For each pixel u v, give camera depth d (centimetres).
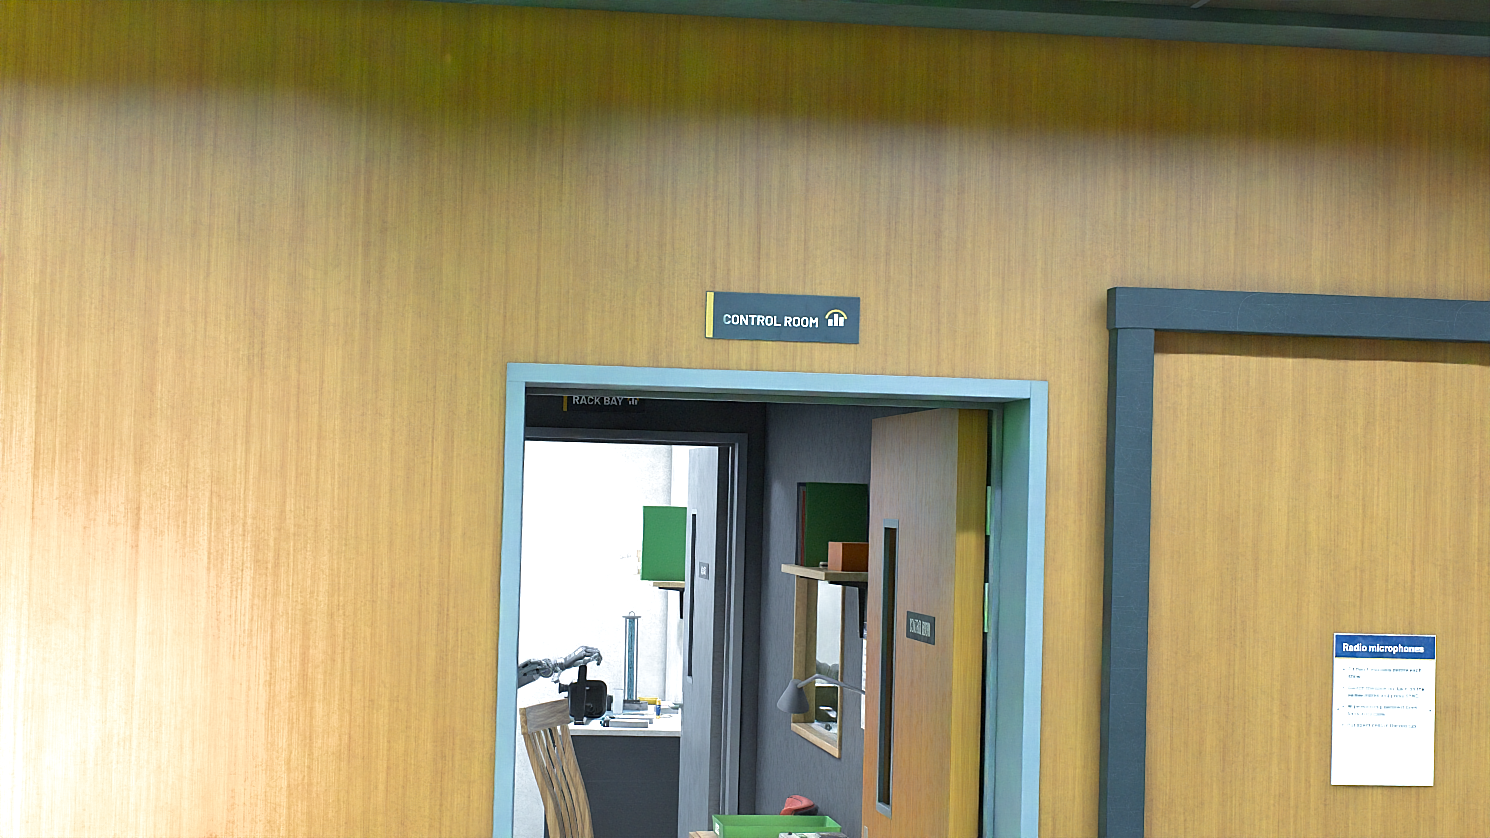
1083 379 492.3
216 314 470.9
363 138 475.5
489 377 477.1
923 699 547.0
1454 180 503.6
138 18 470.8
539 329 478.7
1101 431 492.4
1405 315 494.8
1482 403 502.8
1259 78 499.0
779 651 867.4
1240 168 497.8
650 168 482.5
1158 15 475.9
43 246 467.1
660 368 480.6
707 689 941.1
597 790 1033.1
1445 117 503.8
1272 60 499.4
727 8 476.7
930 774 537.4
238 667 469.3
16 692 463.9
